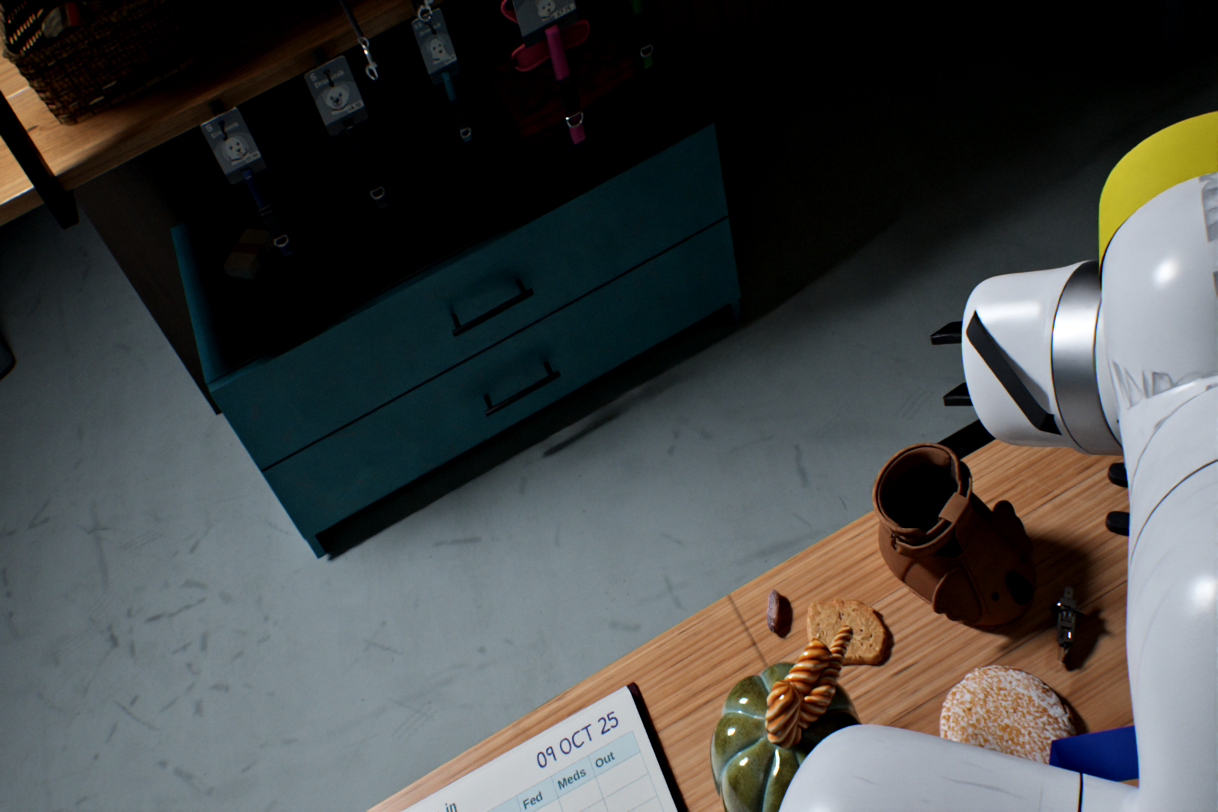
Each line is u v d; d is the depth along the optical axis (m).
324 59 1.656
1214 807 0.279
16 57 1.561
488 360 2.145
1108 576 0.889
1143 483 0.357
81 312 2.901
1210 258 0.363
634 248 2.131
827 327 2.339
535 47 1.722
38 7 1.840
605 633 2.057
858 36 2.831
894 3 2.766
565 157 2.072
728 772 0.782
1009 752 0.815
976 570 0.870
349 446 2.129
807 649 0.784
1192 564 0.289
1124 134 2.453
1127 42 2.529
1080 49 2.629
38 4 1.838
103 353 2.795
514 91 2.134
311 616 2.223
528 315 2.120
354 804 1.983
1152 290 0.377
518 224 2.002
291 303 2.013
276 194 2.197
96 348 2.811
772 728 0.763
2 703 2.272
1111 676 0.846
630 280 2.174
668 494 2.195
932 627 0.897
